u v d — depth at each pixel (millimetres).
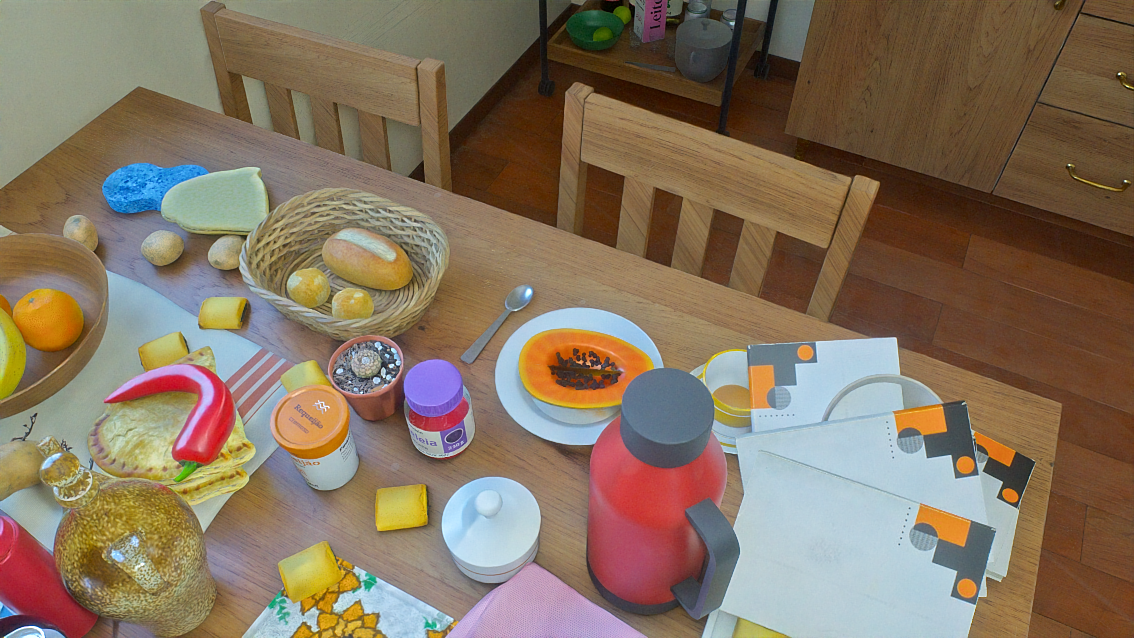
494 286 1062
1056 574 1602
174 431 828
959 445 759
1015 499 835
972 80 1950
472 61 2348
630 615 794
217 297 1030
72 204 1166
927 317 2018
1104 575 1599
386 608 795
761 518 752
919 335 1983
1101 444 1787
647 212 1143
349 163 1217
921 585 714
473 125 2472
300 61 1205
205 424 801
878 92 2080
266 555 833
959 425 760
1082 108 1877
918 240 2184
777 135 2463
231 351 996
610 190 2312
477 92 2437
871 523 734
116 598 662
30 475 849
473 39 2311
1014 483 846
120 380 970
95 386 965
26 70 1185
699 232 1119
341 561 825
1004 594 803
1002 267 2121
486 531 766
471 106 2433
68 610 747
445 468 896
